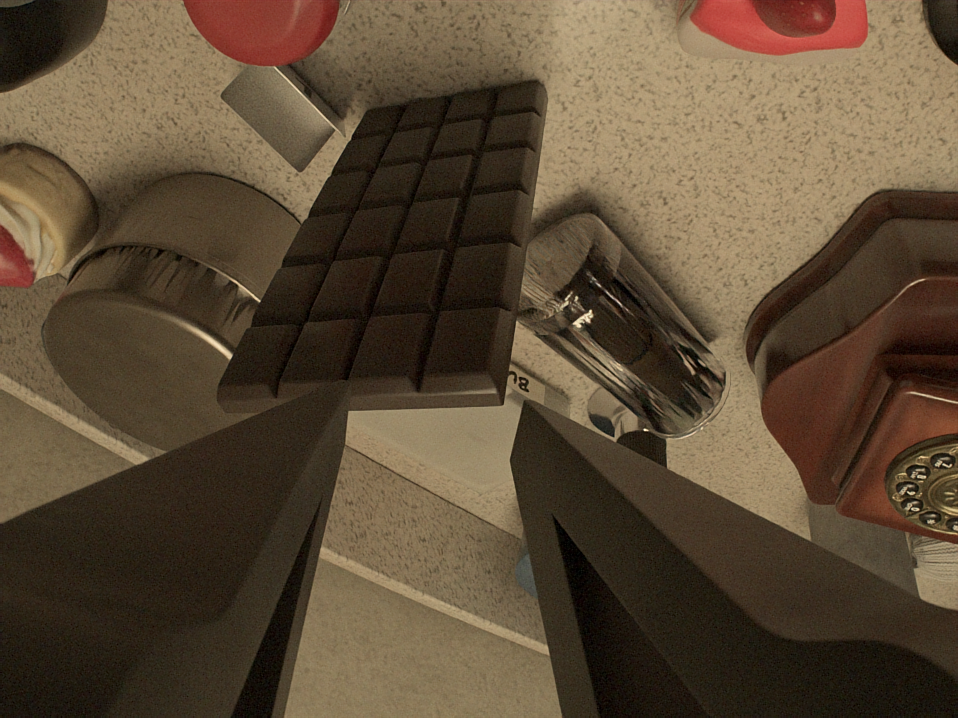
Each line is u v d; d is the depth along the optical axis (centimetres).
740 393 41.7
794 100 27.0
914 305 26.6
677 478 7.1
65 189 34.8
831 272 31.7
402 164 26.2
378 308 19.9
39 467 39.4
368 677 48.2
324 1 21.4
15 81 26.0
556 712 58.0
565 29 26.6
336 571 50.8
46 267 35.5
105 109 32.4
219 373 31.0
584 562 7.6
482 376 17.0
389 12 27.0
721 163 30.0
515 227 21.1
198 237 31.2
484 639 56.9
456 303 19.3
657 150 30.1
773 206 31.2
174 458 5.5
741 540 5.7
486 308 18.6
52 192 34.1
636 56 26.9
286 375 18.7
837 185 29.6
